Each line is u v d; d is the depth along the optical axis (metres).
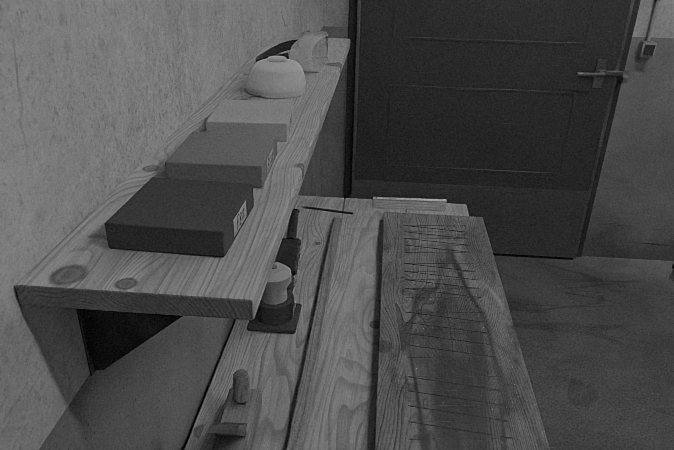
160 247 0.598
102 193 0.715
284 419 1.123
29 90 0.557
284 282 1.322
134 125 0.796
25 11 0.545
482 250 1.654
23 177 0.556
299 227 1.816
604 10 2.790
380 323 1.348
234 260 0.592
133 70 0.783
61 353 0.641
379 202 1.936
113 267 0.576
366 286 1.533
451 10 2.846
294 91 1.123
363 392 1.191
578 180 3.170
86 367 0.699
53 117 0.600
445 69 2.970
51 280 0.554
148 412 0.905
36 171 0.576
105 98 0.709
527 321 2.858
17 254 0.553
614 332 2.795
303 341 1.330
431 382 1.178
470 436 1.058
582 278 3.213
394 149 3.177
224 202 0.640
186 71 0.991
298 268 1.605
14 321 0.554
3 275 0.534
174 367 1.013
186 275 0.566
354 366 1.259
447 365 1.224
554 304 2.990
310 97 1.130
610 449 2.174
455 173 3.209
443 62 2.956
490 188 3.229
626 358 2.630
